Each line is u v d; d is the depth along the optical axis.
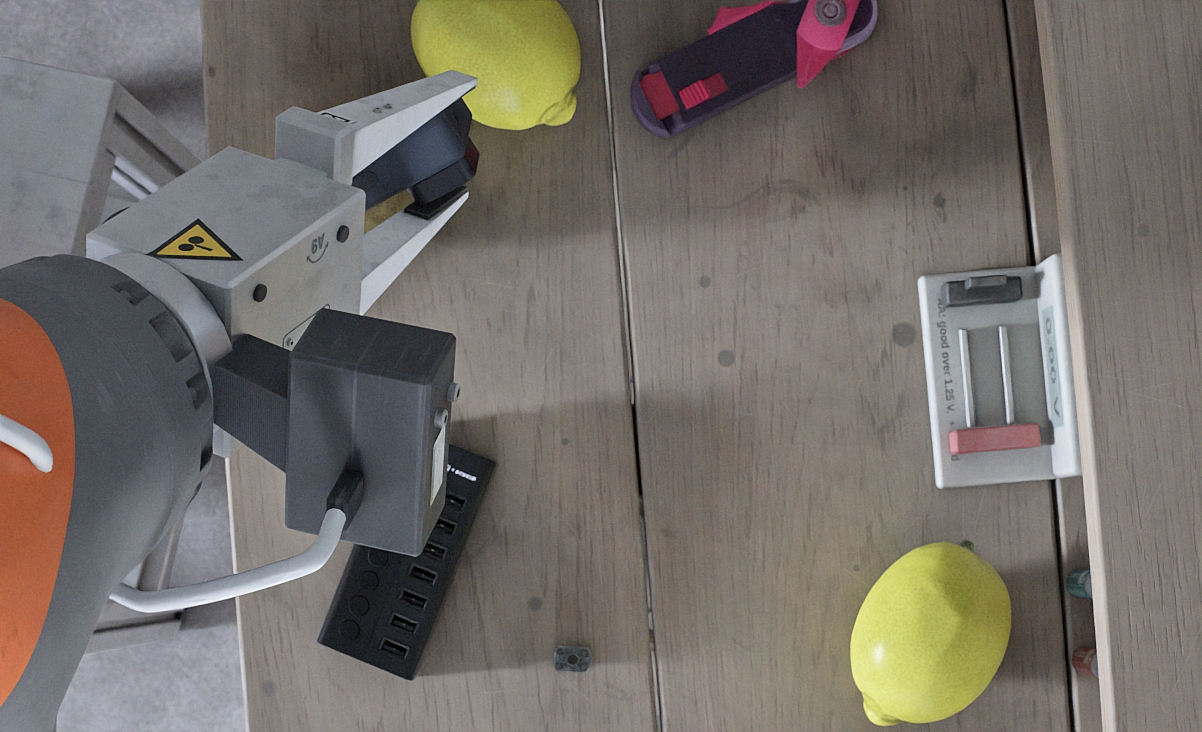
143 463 0.645
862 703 1.129
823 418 1.141
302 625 1.133
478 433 1.141
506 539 1.136
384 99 0.829
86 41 2.032
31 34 2.033
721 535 1.137
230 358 0.706
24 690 0.593
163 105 2.027
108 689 1.982
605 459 1.139
